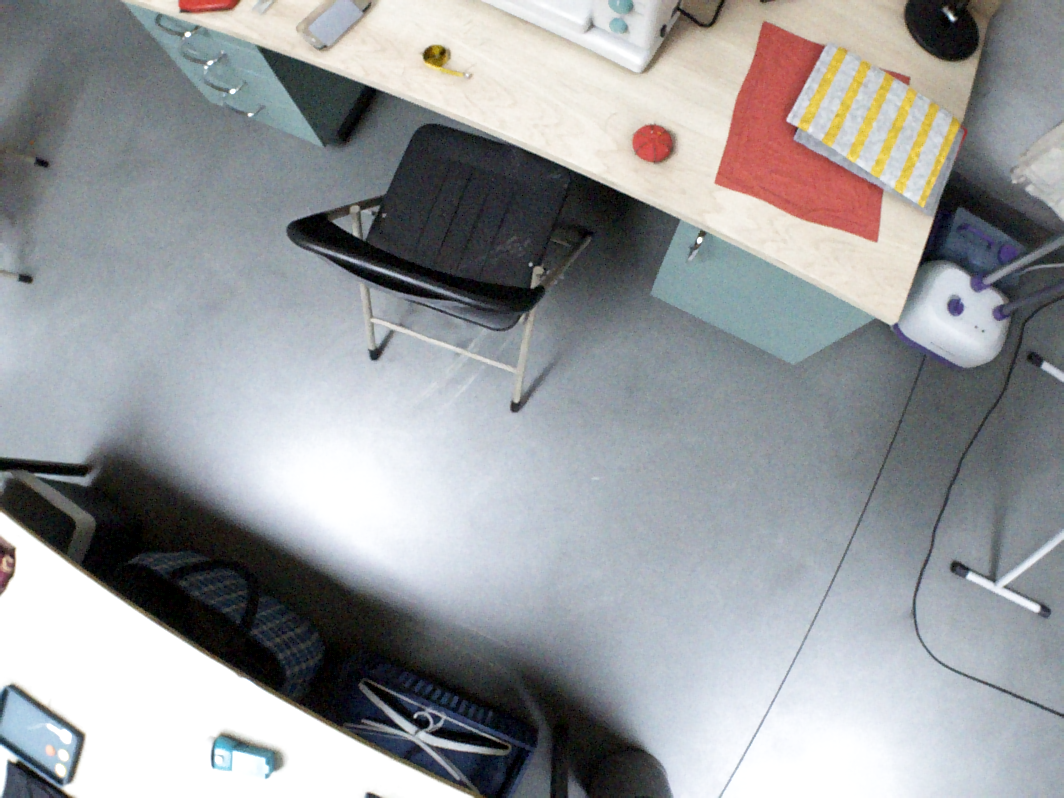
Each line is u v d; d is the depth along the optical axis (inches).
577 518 77.99
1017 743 73.22
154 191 83.69
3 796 46.74
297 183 83.23
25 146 85.32
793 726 74.62
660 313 80.44
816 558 76.87
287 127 78.39
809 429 78.58
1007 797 72.35
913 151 50.14
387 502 78.58
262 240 82.48
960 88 51.79
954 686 74.52
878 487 77.62
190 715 47.94
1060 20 49.77
